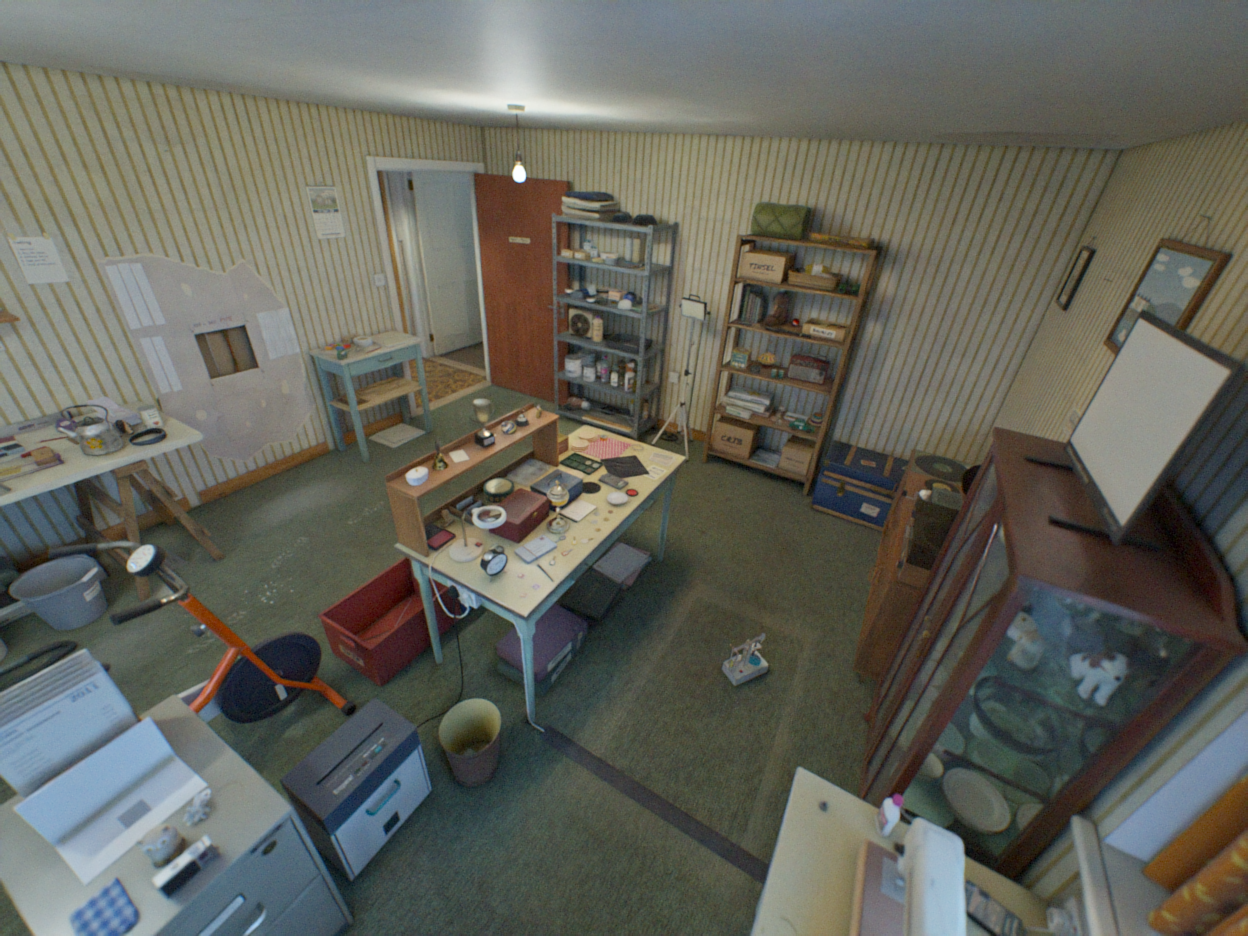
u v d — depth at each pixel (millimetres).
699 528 3526
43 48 1780
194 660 2399
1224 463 1114
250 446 3584
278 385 3626
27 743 1126
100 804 1219
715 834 1895
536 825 1889
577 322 4416
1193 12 718
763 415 4007
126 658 2387
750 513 3720
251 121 3041
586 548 2128
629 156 3936
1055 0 709
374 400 3983
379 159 3753
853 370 3763
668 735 2221
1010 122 1946
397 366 4353
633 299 4215
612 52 1224
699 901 1722
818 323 3637
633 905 1702
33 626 2509
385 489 3705
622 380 4546
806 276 3382
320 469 3882
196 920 1117
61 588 2577
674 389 4598
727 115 2365
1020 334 3180
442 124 4128
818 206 3440
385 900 1674
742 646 2413
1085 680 1121
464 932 1617
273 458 3748
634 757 2129
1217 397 899
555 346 4520
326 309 3760
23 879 1107
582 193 3836
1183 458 1263
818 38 980
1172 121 1662
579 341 4377
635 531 3454
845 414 3926
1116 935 954
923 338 3453
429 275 5763
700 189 3775
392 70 1729
